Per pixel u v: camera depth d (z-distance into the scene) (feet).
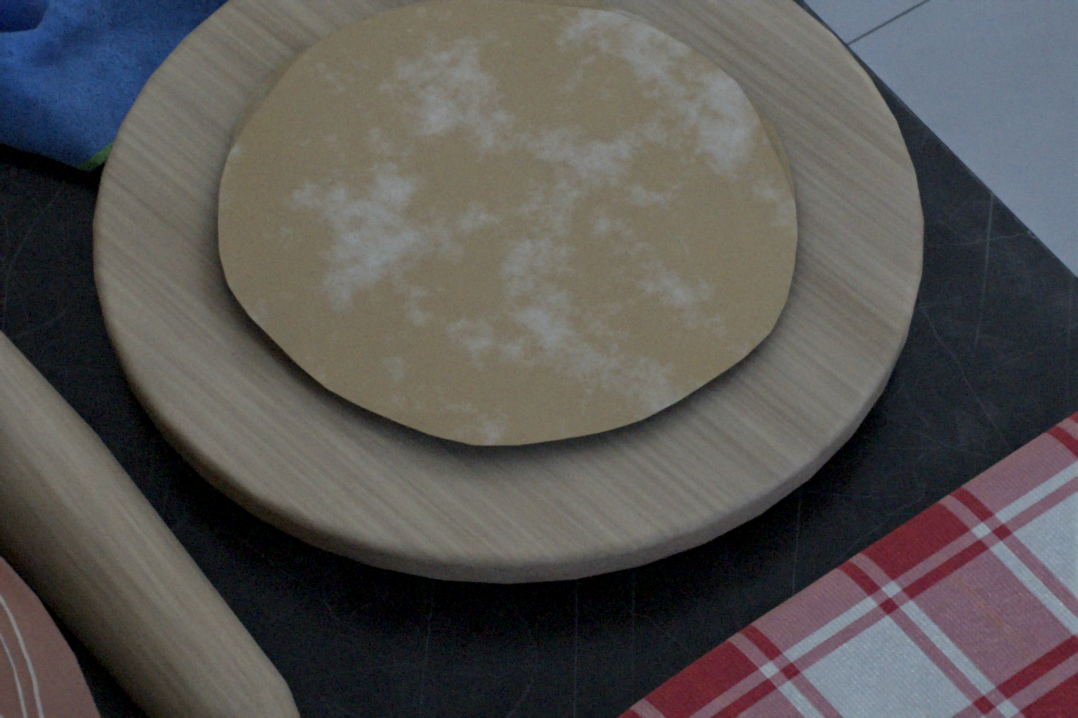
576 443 2.793
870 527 2.879
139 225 2.905
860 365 2.828
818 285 2.868
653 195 2.893
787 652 2.761
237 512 2.892
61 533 2.748
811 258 2.882
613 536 2.749
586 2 3.007
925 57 6.370
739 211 2.886
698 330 2.823
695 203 2.889
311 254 2.859
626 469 2.780
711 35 3.001
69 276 3.014
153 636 2.712
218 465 2.786
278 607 2.846
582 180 2.902
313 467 2.784
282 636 2.832
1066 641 2.764
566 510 2.761
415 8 2.990
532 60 2.963
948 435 2.924
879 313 2.854
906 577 2.793
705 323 2.826
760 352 2.835
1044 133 6.280
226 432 2.801
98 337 2.981
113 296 2.869
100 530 2.748
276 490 2.773
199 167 2.935
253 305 2.838
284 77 2.953
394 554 2.751
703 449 2.789
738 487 2.771
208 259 2.887
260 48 2.998
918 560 2.801
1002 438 2.922
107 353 2.973
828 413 2.805
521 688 2.806
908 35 6.396
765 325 2.827
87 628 2.743
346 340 2.822
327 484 2.775
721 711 2.735
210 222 2.906
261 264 2.854
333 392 2.820
